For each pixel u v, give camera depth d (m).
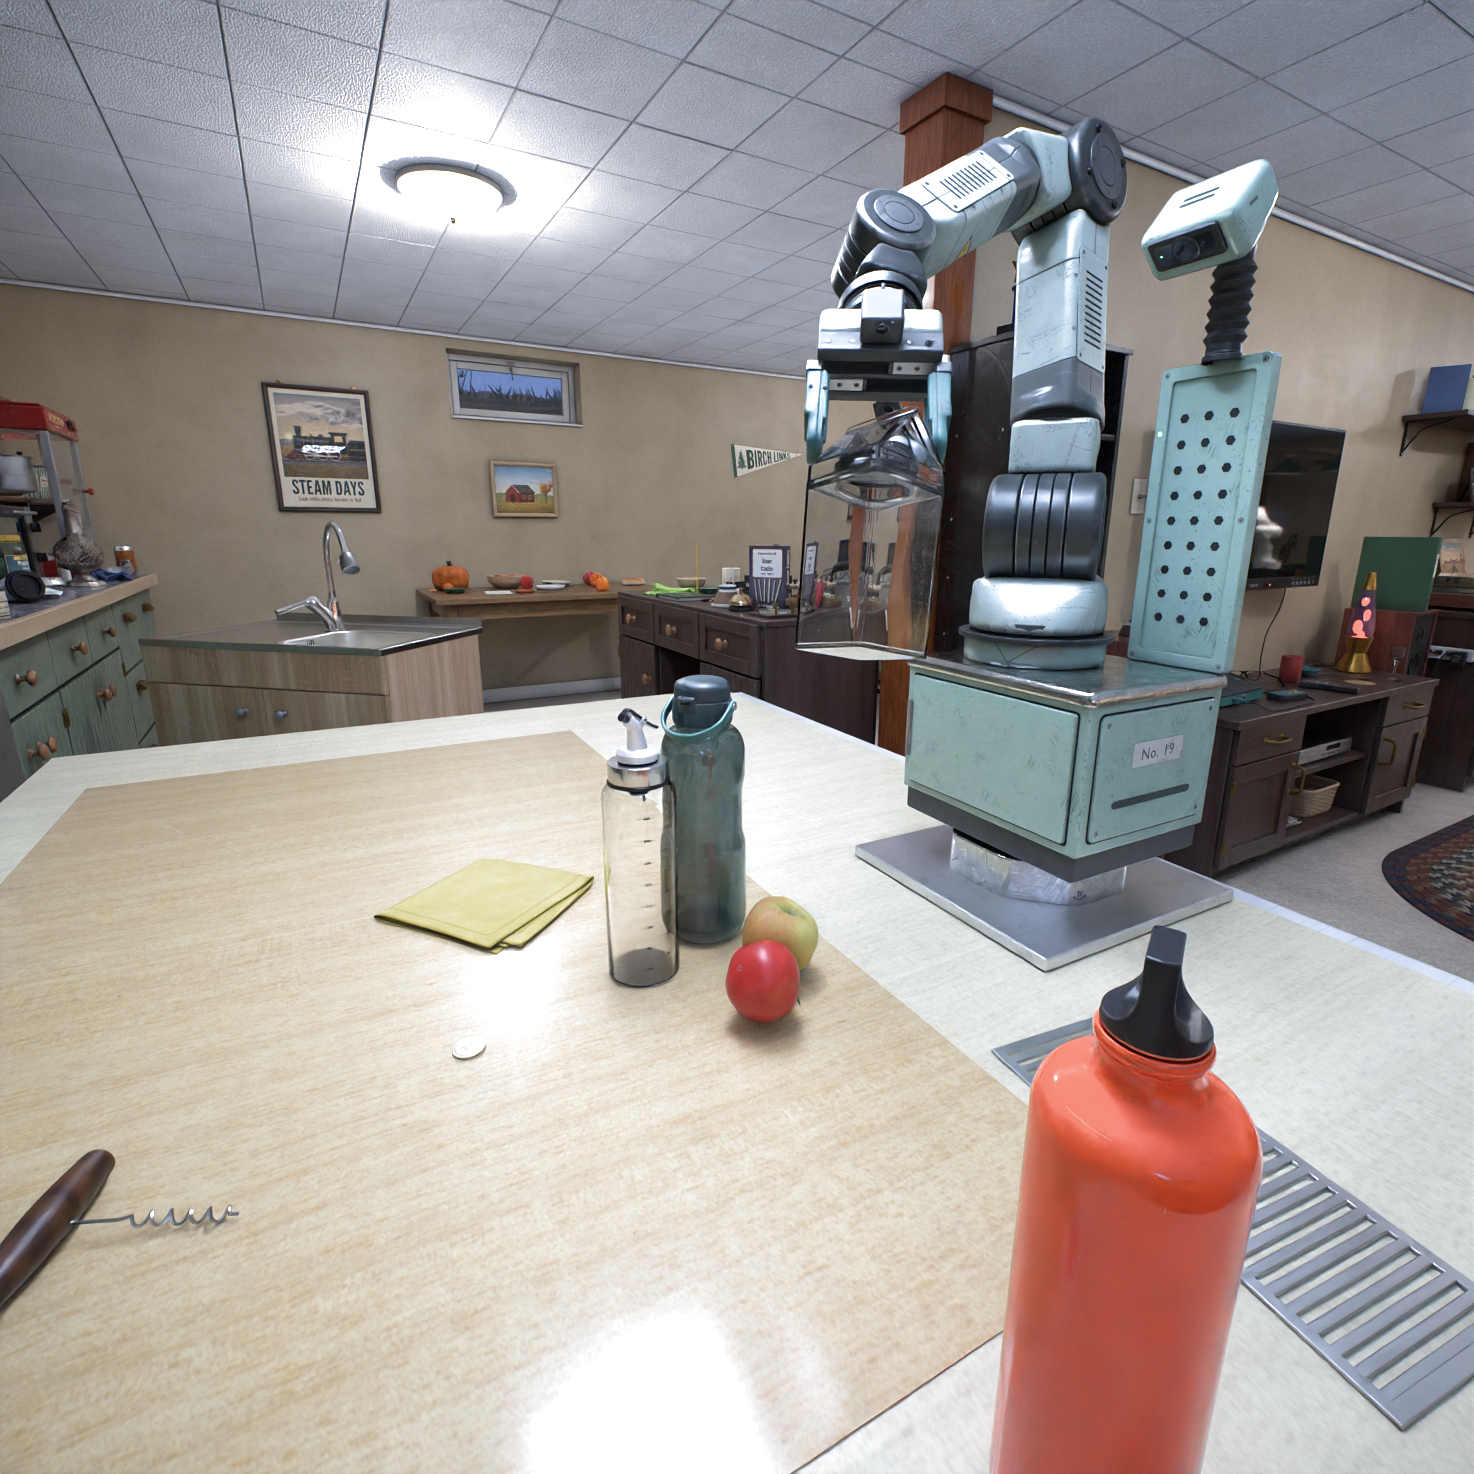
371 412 4.334
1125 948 0.743
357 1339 0.381
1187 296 2.525
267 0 1.637
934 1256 0.426
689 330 4.343
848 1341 0.381
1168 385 0.782
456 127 2.151
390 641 2.421
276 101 2.028
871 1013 0.639
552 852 0.953
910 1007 0.650
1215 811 2.393
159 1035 0.607
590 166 2.377
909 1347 0.378
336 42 1.777
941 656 0.869
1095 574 0.788
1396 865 2.622
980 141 1.974
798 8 1.648
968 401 2.037
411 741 1.446
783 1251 0.428
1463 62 1.821
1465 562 4.001
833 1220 0.448
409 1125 0.517
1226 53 1.793
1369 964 0.717
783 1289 0.407
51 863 0.914
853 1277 0.413
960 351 2.036
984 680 0.790
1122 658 0.862
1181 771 0.769
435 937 0.754
